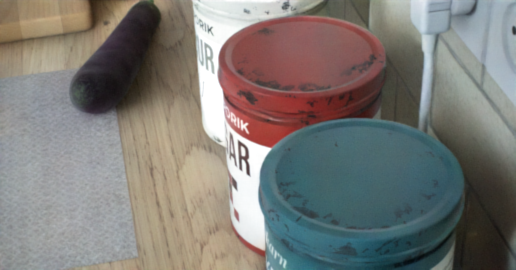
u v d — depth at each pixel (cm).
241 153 65.3
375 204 51.0
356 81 61.4
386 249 49.2
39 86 89.9
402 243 49.2
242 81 62.0
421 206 50.8
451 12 54.8
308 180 53.0
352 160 54.3
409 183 52.4
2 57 95.1
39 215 73.9
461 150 63.4
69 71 92.0
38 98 88.2
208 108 80.2
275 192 52.2
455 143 64.3
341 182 52.7
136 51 88.6
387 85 78.1
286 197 51.9
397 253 49.5
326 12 76.3
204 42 76.4
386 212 50.5
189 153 80.2
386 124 57.2
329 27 67.8
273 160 54.7
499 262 59.6
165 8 102.6
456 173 53.0
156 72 91.5
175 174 77.8
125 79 84.2
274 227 51.7
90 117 85.2
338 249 49.4
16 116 85.8
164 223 72.7
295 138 56.4
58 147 81.5
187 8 102.4
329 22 68.4
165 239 71.2
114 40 88.6
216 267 68.4
